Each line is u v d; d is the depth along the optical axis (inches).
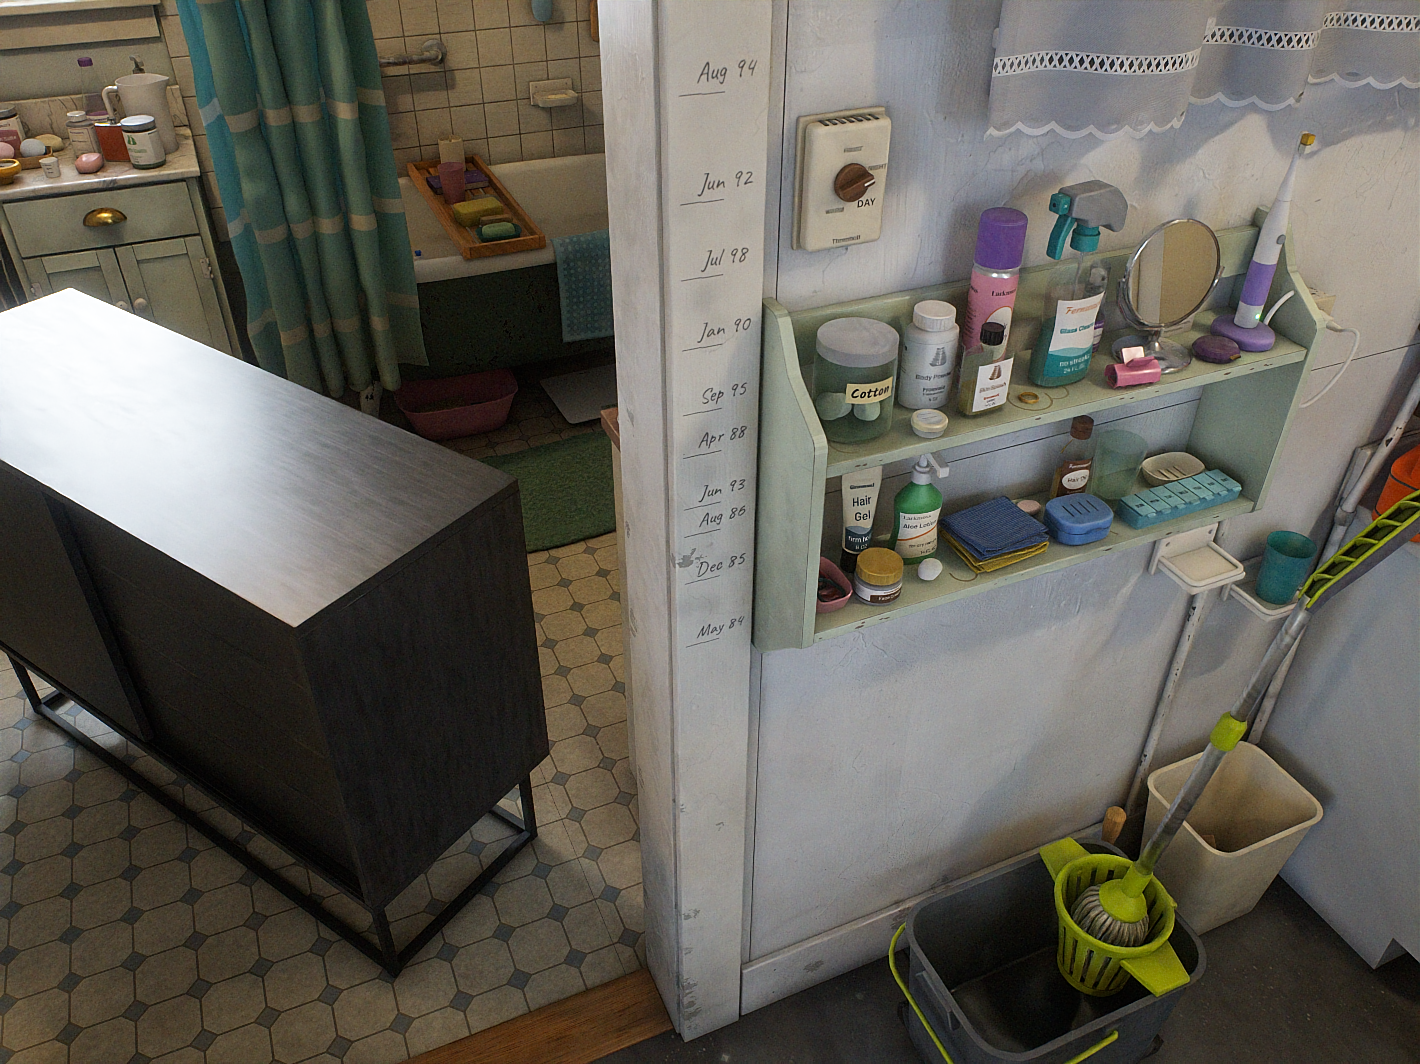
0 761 93.33
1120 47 41.45
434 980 77.73
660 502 50.13
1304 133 48.93
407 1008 76.06
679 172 40.65
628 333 48.63
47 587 76.71
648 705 60.88
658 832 65.83
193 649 69.40
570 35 140.85
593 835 87.72
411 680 66.24
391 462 69.50
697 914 66.71
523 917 81.79
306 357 112.37
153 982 77.45
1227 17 45.58
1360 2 47.52
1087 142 48.43
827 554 55.25
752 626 55.74
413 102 137.68
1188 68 42.82
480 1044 73.89
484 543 67.59
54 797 90.33
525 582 72.44
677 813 61.40
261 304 111.78
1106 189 45.95
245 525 64.13
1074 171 49.00
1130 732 77.52
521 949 79.70
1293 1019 75.91
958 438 47.54
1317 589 55.61
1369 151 55.86
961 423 48.12
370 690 63.53
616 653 104.42
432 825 72.99
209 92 100.75
